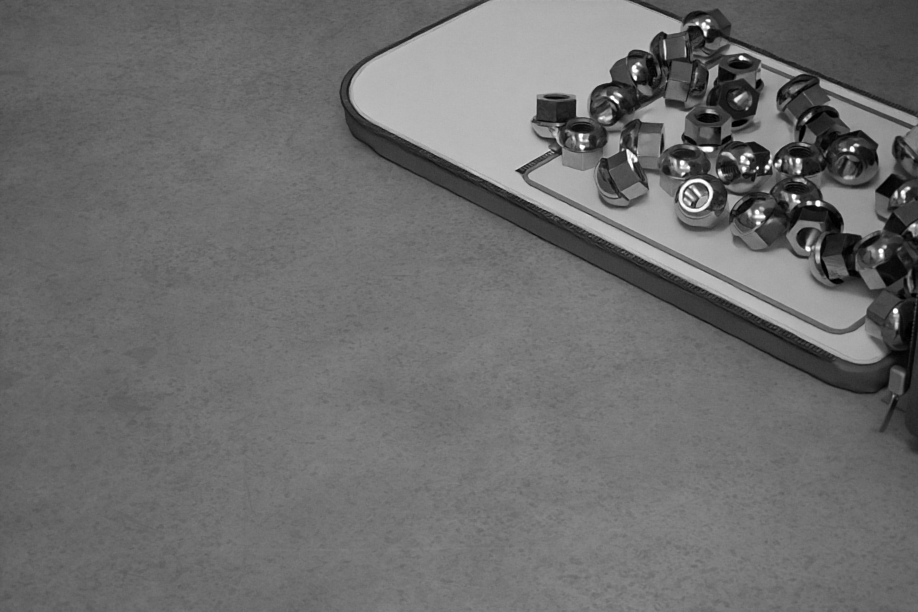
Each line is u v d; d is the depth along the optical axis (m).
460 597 0.769
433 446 0.841
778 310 0.884
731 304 0.889
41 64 1.108
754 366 0.878
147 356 0.895
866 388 0.857
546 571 0.779
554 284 0.930
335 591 0.774
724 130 0.973
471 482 0.822
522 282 0.932
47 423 0.860
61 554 0.795
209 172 1.015
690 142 0.977
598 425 0.849
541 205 0.954
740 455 0.831
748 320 0.880
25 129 1.053
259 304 0.924
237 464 0.835
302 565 0.786
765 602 0.763
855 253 0.872
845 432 0.841
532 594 0.770
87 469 0.835
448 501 0.813
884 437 0.837
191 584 0.779
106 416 0.862
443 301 0.922
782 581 0.772
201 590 0.776
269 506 0.814
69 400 0.872
